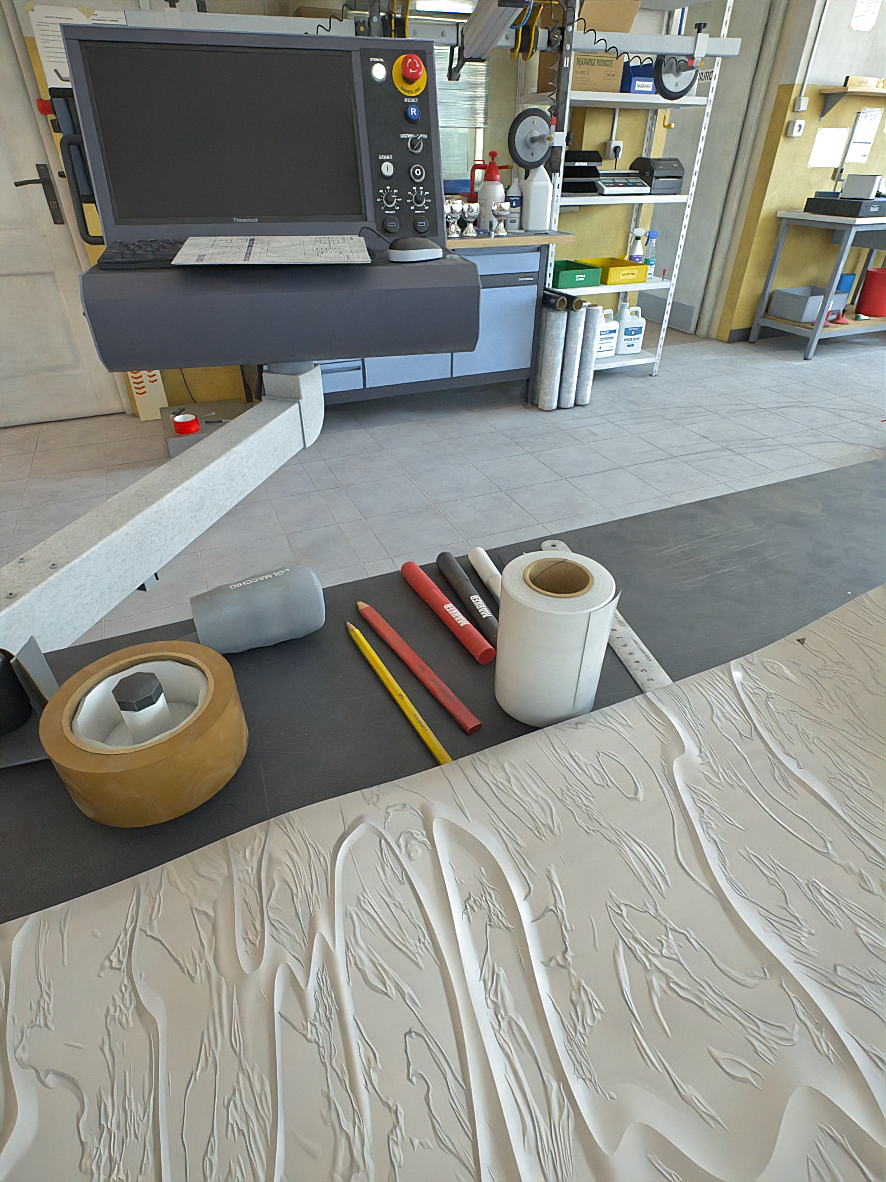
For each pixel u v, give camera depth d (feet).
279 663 1.546
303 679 1.500
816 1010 0.884
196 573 6.813
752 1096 0.801
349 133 3.738
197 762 1.116
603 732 1.302
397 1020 0.852
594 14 9.027
